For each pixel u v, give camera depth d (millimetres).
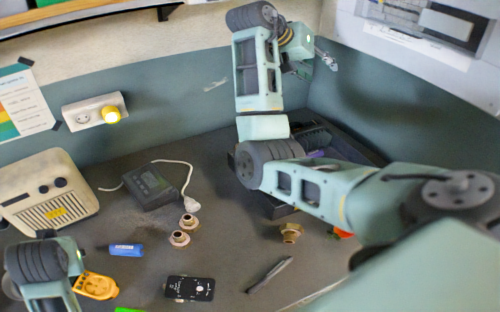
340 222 305
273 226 710
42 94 637
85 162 857
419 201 211
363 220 260
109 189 771
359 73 844
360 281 104
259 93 472
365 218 256
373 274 106
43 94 638
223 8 699
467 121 602
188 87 845
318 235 687
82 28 571
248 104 483
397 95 760
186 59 771
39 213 576
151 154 916
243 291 570
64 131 745
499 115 521
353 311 93
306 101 1134
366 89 850
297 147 484
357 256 209
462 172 216
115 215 722
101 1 353
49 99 657
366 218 255
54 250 315
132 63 705
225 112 986
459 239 116
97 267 597
